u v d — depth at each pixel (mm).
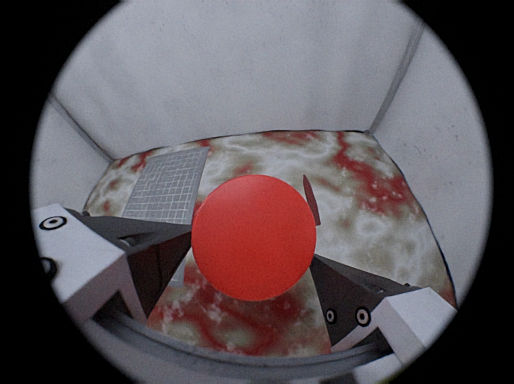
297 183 357
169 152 480
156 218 317
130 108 338
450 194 184
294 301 207
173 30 192
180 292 219
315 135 473
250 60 288
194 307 203
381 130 420
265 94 380
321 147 433
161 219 315
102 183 426
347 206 308
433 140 221
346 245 256
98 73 205
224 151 448
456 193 167
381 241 247
